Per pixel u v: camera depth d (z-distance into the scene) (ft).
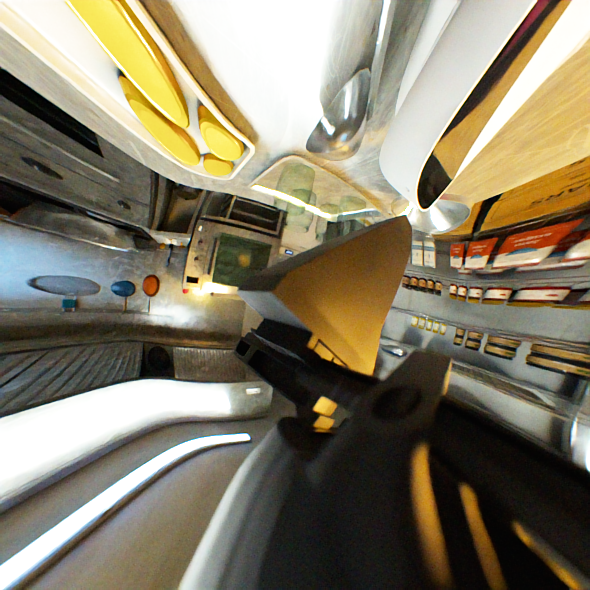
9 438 2.670
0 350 3.982
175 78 0.626
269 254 5.634
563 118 0.623
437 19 0.421
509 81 0.366
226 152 0.780
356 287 0.200
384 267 0.222
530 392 2.920
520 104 0.453
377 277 0.217
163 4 0.540
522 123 0.608
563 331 3.046
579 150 0.711
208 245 4.498
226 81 0.576
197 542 2.448
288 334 0.198
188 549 2.424
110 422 3.048
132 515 2.650
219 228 4.557
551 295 2.523
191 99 0.650
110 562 2.456
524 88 0.417
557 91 0.573
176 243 4.831
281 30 0.483
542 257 2.664
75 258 4.112
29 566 2.461
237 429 4.582
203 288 4.640
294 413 6.289
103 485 2.920
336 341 0.199
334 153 0.525
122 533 2.568
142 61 0.601
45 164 2.723
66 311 4.148
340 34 0.468
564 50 0.416
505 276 3.388
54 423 2.771
